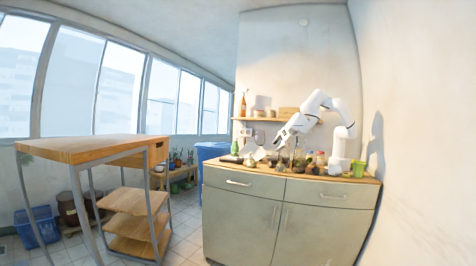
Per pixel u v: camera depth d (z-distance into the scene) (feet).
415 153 1.131
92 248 1.014
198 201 7.087
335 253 2.105
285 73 3.976
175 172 7.311
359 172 2.246
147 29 5.176
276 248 2.601
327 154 3.572
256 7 4.133
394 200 1.435
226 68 10.123
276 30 4.010
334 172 2.418
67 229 2.618
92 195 2.651
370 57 2.396
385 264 1.065
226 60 8.797
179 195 7.511
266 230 2.694
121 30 4.676
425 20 0.561
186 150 9.404
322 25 3.431
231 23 5.155
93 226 3.550
